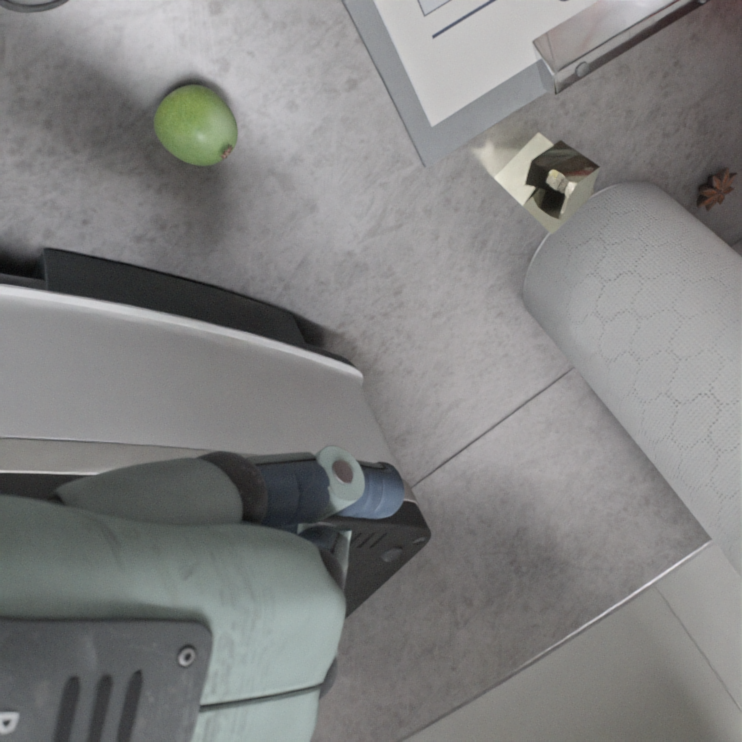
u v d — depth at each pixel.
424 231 0.331
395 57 0.252
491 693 0.439
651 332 0.315
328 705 0.480
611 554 0.424
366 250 0.324
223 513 0.116
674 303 0.311
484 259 0.364
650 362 0.314
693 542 0.400
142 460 0.211
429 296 0.367
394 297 0.357
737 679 0.366
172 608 0.092
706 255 0.322
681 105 0.337
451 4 0.242
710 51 0.316
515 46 0.267
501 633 0.439
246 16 0.220
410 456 0.485
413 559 0.494
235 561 0.105
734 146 0.380
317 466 0.146
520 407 0.500
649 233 0.335
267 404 0.271
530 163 0.298
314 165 0.277
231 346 0.284
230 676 0.099
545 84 0.284
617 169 0.354
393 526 0.272
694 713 0.371
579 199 0.305
